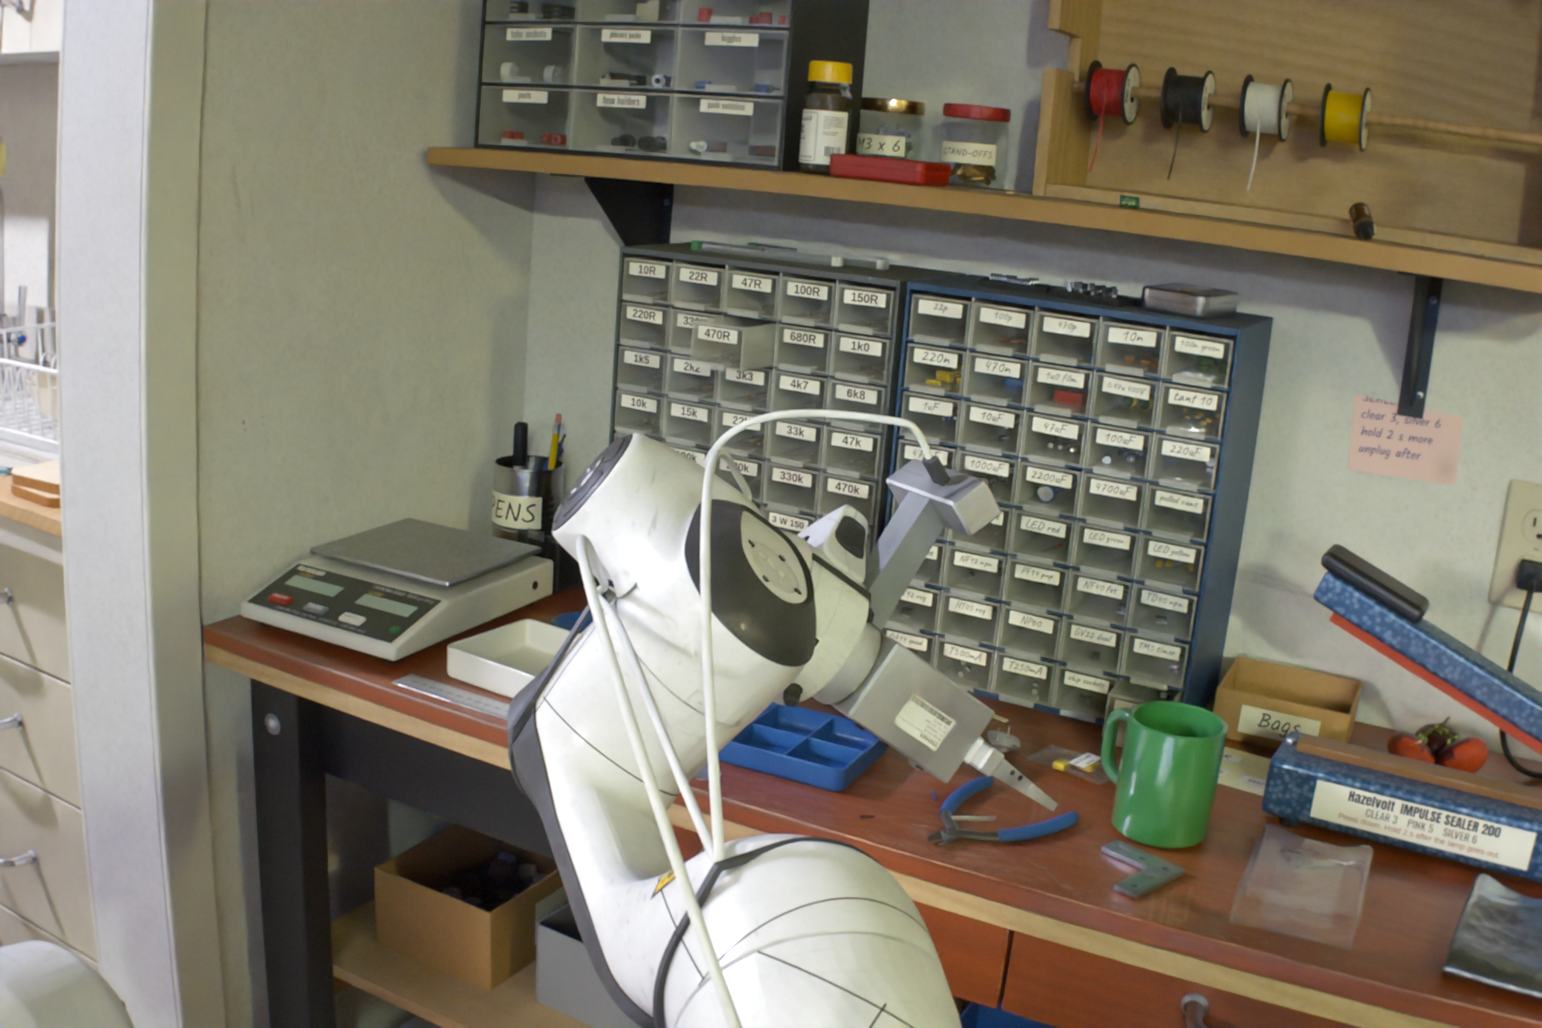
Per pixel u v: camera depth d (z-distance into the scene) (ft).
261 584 4.723
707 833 1.953
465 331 5.389
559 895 5.061
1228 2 4.207
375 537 4.878
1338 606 3.548
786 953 1.768
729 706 2.485
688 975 1.837
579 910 2.254
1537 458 4.055
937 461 2.924
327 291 4.739
